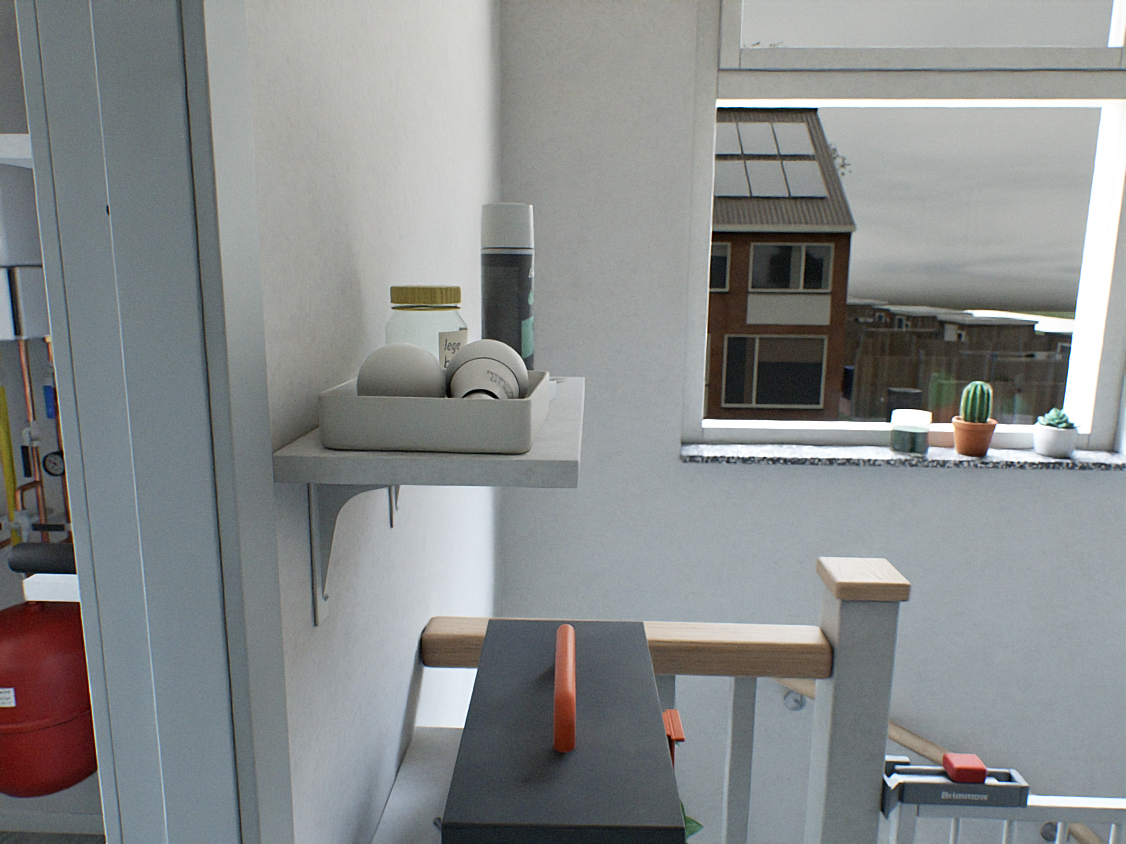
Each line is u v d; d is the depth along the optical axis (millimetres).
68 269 406
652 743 653
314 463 491
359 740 701
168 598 430
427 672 997
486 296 758
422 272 930
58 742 1673
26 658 1624
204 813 454
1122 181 1739
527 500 1832
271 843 475
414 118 875
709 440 1880
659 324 1746
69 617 1713
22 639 1635
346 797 665
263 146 477
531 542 1851
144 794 460
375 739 754
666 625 968
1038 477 1773
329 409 497
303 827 564
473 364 544
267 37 480
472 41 1279
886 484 1790
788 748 1919
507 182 1704
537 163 1694
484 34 1415
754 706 954
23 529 1699
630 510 1826
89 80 388
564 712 638
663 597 1862
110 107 384
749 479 1801
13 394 1837
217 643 434
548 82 1663
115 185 391
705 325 1831
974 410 1759
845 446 1856
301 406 547
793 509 1810
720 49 1712
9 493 1753
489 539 1606
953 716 1886
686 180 1687
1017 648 1848
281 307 508
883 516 1804
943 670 1866
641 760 631
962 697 1876
